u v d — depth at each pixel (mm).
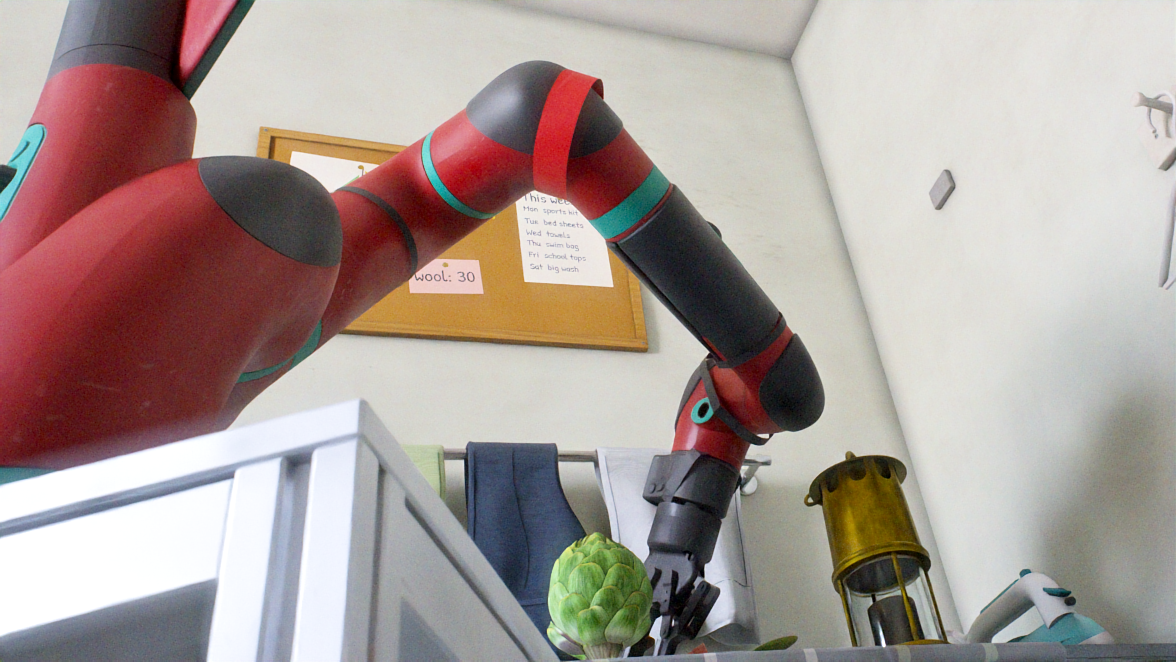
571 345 1873
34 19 1932
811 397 1259
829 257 2260
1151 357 1486
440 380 1750
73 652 381
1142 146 1543
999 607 1462
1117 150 1587
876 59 2271
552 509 1576
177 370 615
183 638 389
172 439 602
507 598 521
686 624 1236
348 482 382
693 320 1192
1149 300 1500
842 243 2302
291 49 2094
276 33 2107
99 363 586
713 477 1304
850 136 2339
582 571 1122
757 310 1209
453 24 2302
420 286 1839
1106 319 1570
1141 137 1523
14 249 634
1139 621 1463
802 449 1917
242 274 668
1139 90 1561
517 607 534
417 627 419
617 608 1109
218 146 1893
